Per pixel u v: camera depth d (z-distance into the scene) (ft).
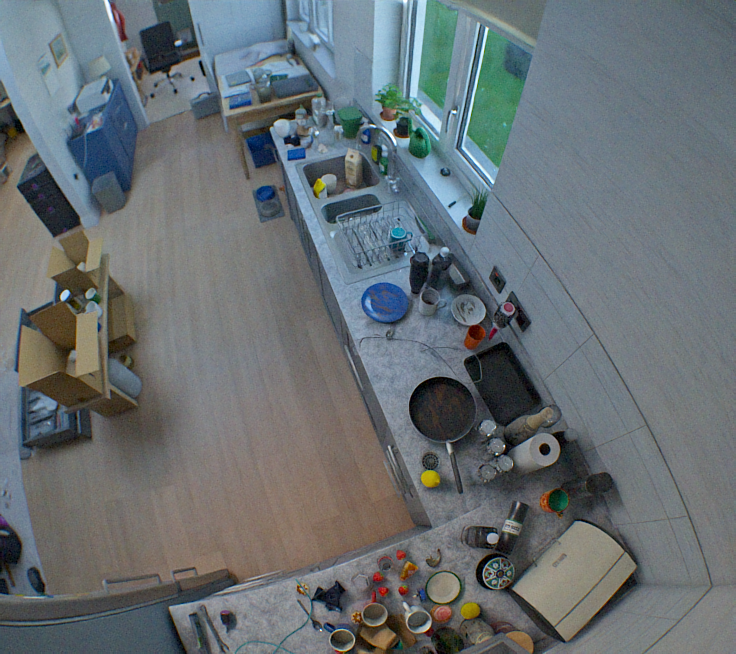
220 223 10.152
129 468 6.787
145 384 7.752
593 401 3.673
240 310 8.764
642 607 2.647
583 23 2.126
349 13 6.183
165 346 8.240
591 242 3.116
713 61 1.315
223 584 5.310
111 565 5.681
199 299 8.895
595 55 2.201
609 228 2.847
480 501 4.113
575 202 3.135
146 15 14.413
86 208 9.629
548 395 4.455
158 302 8.831
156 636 2.828
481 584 3.590
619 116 2.286
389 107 6.106
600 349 3.380
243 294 8.987
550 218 3.554
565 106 2.764
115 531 6.071
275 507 6.647
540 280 4.024
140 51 16.121
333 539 6.392
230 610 3.374
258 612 3.394
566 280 3.631
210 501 6.615
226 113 8.933
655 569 2.930
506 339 5.095
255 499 6.700
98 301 7.021
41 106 6.828
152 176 11.330
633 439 3.155
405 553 3.750
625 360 3.100
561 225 3.433
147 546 6.014
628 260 2.753
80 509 6.182
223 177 11.164
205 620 3.272
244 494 6.735
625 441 3.280
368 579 3.659
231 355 8.190
